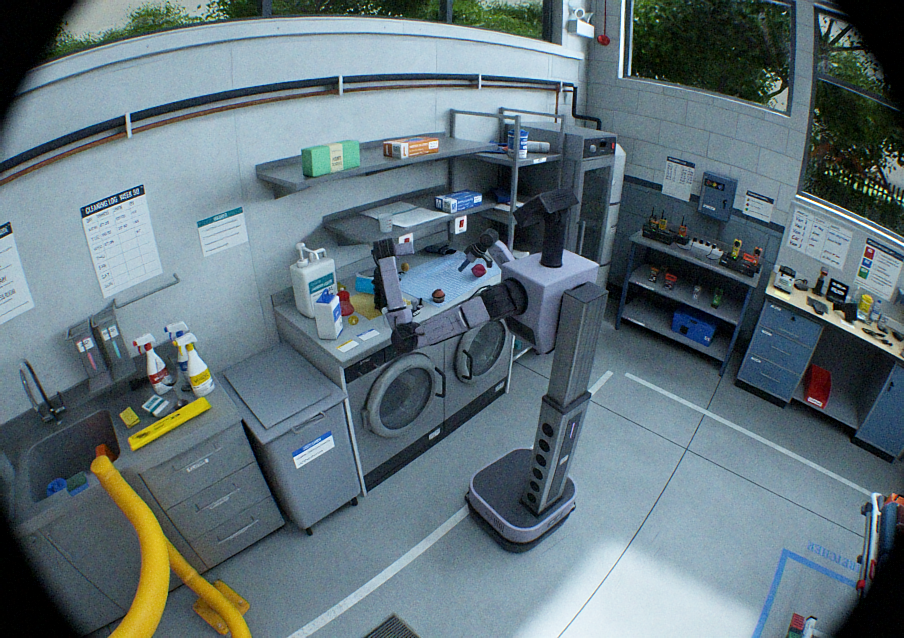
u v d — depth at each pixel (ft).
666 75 29.828
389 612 5.365
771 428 8.383
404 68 6.838
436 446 8.398
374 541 6.473
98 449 4.383
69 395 4.346
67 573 3.234
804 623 3.849
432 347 7.170
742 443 8.092
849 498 6.116
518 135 7.230
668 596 5.337
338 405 5.742
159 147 4.453
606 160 9.222
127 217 4.453
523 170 9.429
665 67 25.763
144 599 2.189
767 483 7.018
